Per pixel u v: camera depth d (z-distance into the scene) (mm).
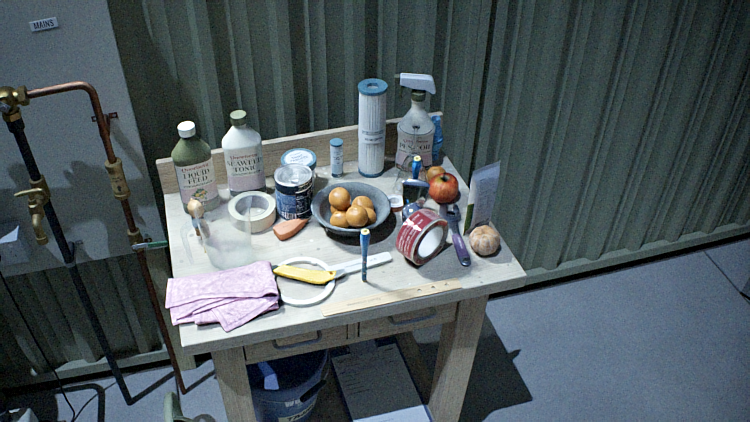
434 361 2236
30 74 1434
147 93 1615
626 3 1665
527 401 2081
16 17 1339
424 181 1438
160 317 1934
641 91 1903
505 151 1980
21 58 1403
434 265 1398
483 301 1467
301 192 1477
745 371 2058
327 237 1490
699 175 2204
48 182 1639
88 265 1968
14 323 2042
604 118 1965
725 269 2415
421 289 1345
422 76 1472
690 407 1987
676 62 1865
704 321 2239
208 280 1375
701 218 2418
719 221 2458
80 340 2154
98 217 1746
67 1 1340
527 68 1786
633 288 2393
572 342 2238
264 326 1312
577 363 2170
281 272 1395
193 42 1550
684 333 2210
